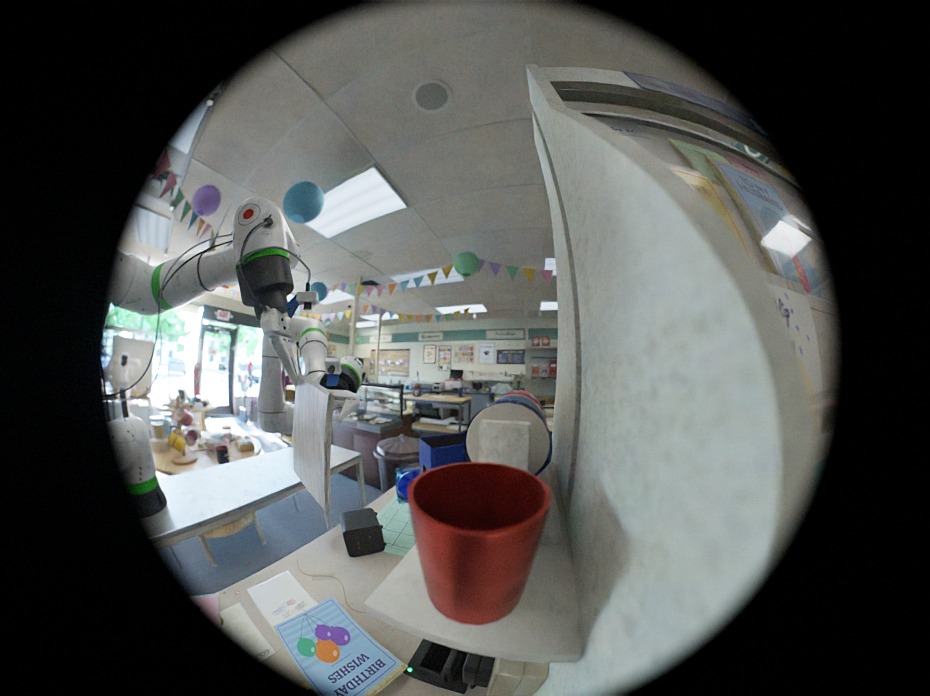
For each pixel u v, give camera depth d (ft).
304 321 2.515
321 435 0.782
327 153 3.096
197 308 7.720
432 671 0.277
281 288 0.876
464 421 17.435
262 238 0.702
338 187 4.261
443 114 2.661
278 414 2.229
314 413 0.829
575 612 0.210
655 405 0.189
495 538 0.214
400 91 2.011
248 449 2.921
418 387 13.804
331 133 2.588
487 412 0.609
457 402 11.987
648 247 0.183
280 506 4.101
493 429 0.527
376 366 16.012
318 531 3.724
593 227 0.369
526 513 0.369
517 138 3.225
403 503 1.919
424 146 3.478
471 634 0.188
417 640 0.491
